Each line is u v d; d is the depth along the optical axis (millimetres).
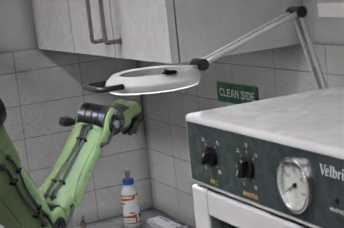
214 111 1297
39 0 2389
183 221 2506
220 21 1699
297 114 1196
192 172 1309
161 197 2628
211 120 1231
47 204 1484
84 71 2550
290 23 1773
